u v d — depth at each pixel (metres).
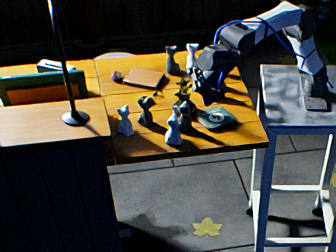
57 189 2.087
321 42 4.212
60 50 1.746
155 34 4.155
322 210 3.194
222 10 4.052
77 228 2.261
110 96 2.290
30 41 3.927
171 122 2.071
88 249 2.367
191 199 3.258
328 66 2.517
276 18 1.934
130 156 2.102
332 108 2.355
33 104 1.980
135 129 2.186
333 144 2.824
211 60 1.853
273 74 2.466
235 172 3.396
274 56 4.070
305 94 2.378
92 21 3.912
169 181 3.329
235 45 1.876
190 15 4.029
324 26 4.288
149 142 2.149
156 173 3.361
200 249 3.056
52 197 2.111
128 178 3.327
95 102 2.001
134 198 3.241
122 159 2.098
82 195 2.136
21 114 1.948
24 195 2.076
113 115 2.226
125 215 3.167
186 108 2.114
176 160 3.431
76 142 1.902
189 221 3.164
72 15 3.853
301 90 2.413
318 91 2.359
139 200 3.234
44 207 2.140
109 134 1.912
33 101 2.162
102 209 2.211
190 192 3.288
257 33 1.896
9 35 3.864
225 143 2.166
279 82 2.437
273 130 2.298
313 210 3.190
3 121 1.924
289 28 2.049
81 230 2.274
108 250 2.398
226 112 2.244
